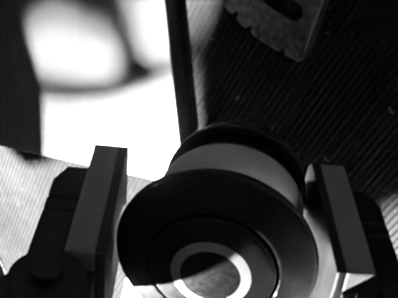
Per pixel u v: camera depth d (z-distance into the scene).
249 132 0.135
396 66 0.344
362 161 0.378
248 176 0.113
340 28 0.353
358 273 0.109
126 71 0.432
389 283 0.105
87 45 0.442
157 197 0.116
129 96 0.440
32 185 0.556
